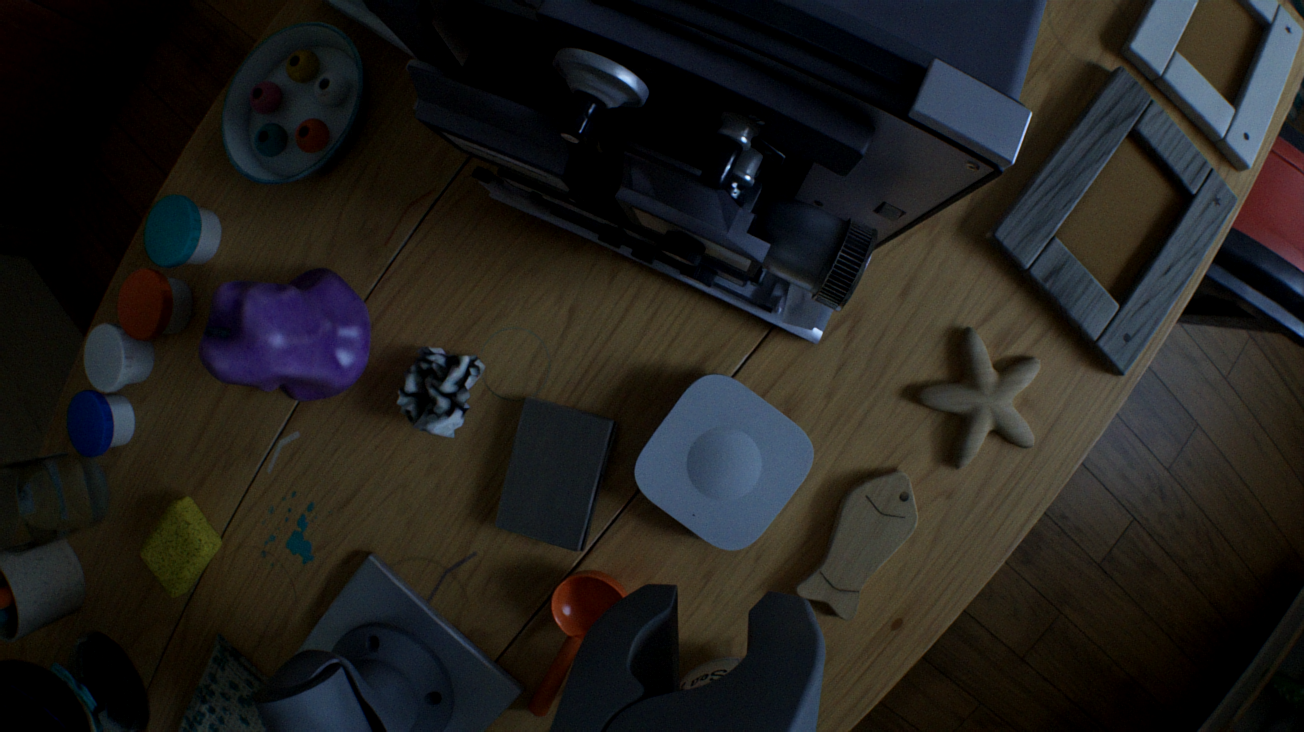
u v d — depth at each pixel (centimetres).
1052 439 46.0
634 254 42.3
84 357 45.8
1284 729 103.6
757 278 44.1
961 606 47.4
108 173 128.2
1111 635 121.8
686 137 33.5
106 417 46.5
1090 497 120.2
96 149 128.0
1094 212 44.0
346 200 47.9
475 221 47.5
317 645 49.8
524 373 48.1
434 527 49.4
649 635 23.7
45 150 112.8
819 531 47.6
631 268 47.0
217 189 48.6
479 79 31.8
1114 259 44.2
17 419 89.6
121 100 125.0
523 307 47.7
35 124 105.5
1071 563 121.4
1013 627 123.1
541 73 31.6
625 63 24.5
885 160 27.1
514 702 50.1
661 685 25.1
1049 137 44.3
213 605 51.5
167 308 45.5
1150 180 43.4
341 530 49.9
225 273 49.0
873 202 33.6
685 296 47.0
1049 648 122.9
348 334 45.5
